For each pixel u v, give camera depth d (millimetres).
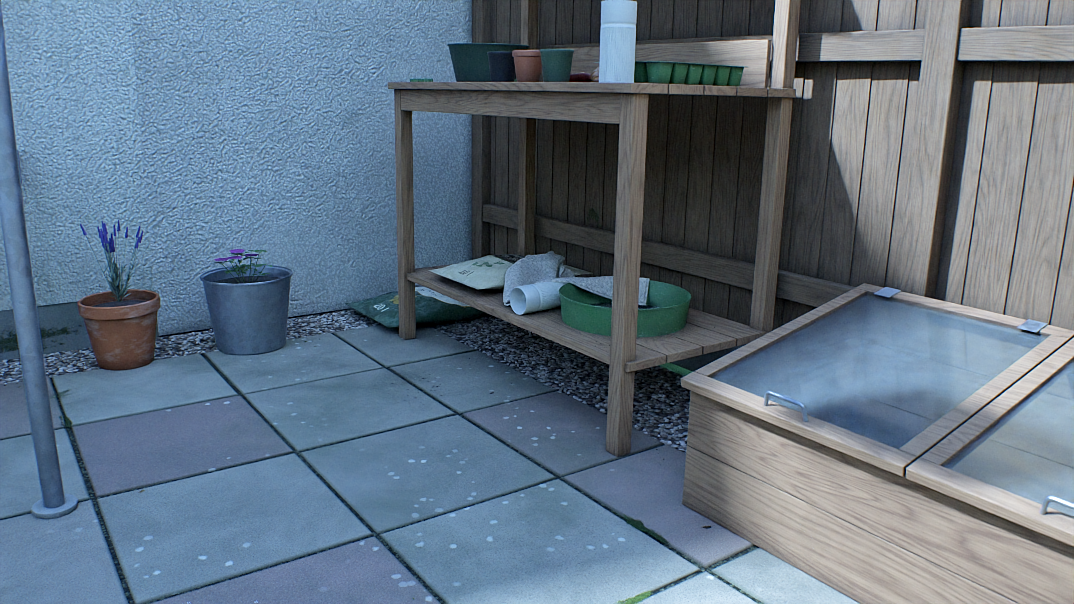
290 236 3076
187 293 2899
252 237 2993
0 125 1458
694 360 2584
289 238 3076
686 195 2537
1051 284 1694
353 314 3219
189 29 2712
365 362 2644
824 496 1451
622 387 1948
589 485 1845
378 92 3156
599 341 2097
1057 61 1598
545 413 2254
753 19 2241
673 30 2491
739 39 2242
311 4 2932
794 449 1493
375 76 3134
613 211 2830
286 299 2739
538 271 2618
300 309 3162
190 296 2907
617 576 1497
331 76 3034
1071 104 1615
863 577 1403
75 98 2558
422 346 2820
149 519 1650
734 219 2392
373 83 3136
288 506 1721
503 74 2333
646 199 2689
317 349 2764
